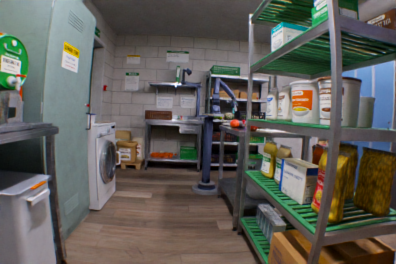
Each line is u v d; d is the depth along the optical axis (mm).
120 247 1463
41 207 946
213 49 4258
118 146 3759
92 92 3484
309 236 765
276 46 1249
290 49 1012
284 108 1323
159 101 4236
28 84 1150
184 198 2577
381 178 818
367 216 830
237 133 1788
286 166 1203
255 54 4332
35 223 878
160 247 1526
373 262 813
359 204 919
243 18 3252
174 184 3088
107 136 2278
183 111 4289
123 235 1638
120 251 1412
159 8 3014
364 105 964
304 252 913
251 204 1847
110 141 2274
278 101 1508
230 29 3771
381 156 855
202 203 2450
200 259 1407
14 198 752
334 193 800
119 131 4048
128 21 3478
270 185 1375
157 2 2820
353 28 667
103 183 2152
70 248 1334
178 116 4160
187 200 2519
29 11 1116
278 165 1356
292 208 992
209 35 4156
